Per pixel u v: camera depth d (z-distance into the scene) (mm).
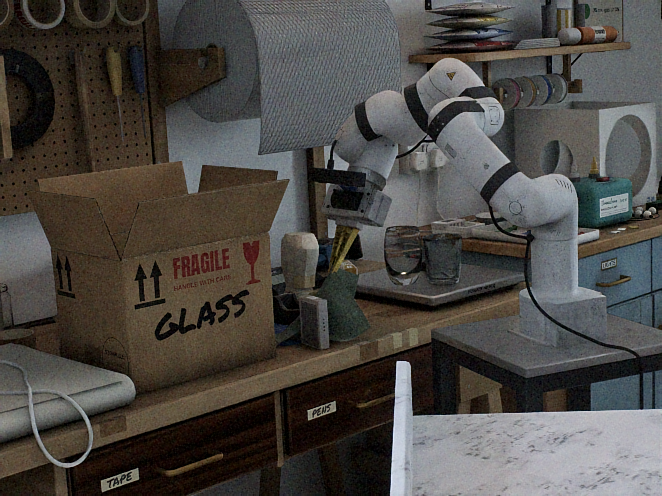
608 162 4084
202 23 2627
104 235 1960
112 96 2654
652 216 3369
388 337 2309
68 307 2120
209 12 2605
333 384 2216
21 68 2463
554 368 1962
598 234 3093
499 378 2022
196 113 2691
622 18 4044
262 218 2125
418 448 1230
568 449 1206
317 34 2640
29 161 2527
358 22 2734
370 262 3051
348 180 2214
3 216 2535
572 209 2081
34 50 2512
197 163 2876
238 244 2119
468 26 3257
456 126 2046
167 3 2774
